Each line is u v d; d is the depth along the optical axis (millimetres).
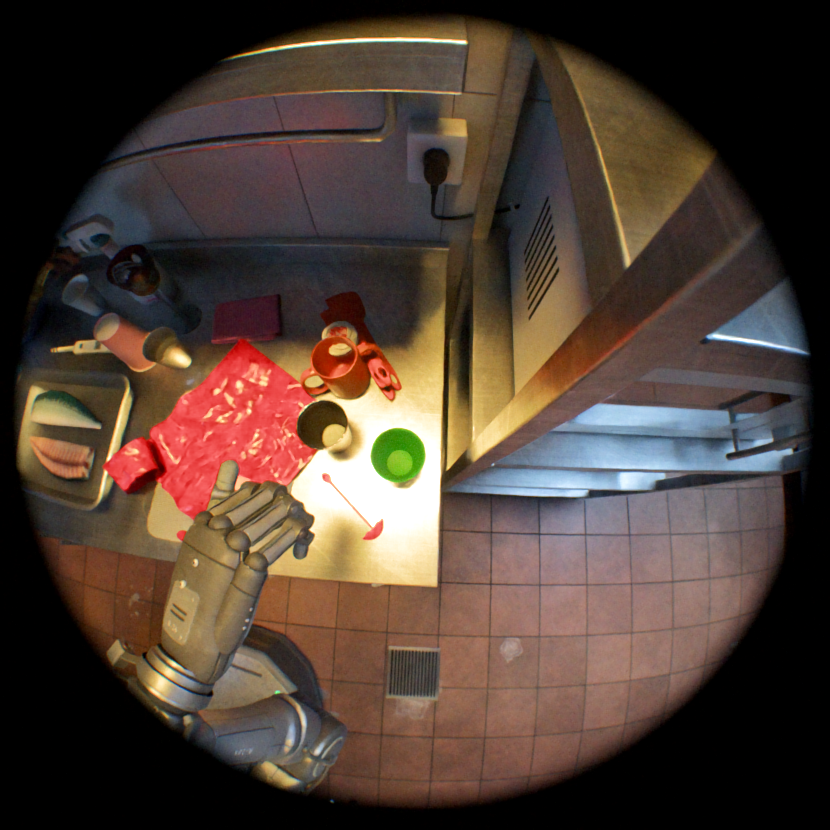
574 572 1351
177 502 573
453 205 602
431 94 416
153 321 705
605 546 1379
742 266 86
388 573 574
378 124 462
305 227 667
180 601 245
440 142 447
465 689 1230
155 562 1345
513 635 1286
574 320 331
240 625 241
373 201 602
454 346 1009
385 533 592
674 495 1435
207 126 451
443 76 182
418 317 707
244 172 540
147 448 578
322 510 602
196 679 226
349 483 615
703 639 1258
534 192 459
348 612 1309
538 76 377
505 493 1284
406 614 1309
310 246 690
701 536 1383
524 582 1342
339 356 624
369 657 1263
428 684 1235
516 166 515
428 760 1150
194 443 622
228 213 628
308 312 709
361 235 685
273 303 704
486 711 1206
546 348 405
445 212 619
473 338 573
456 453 922
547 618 1303
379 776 1128
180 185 557
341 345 607
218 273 738
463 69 177
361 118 453
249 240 690
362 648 1272
